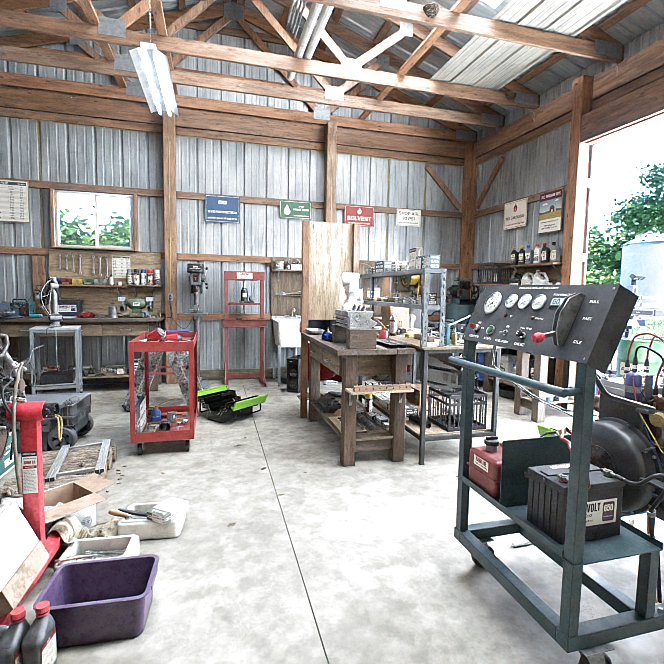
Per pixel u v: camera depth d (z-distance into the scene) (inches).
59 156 209.89
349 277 153.92
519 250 228.99
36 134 206.64
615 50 169.13
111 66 187.27
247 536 87.92
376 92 249.20
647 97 154.45
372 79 191.01
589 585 65.12
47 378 181.06
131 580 69.45
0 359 71.97
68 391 205.48
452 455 133.79
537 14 152.15
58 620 59.16
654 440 67.24
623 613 57.79
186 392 176.02
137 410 128.14
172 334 142.17
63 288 213.17
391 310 179.84
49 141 208.27
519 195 229.44
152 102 167.31
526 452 66.77
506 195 238.96
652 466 63.65
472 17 152.08
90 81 210.73
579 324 53.76
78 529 82.52
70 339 217.78
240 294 238.26
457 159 264.68
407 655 59.87
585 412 51.32
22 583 60.29
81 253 213.99
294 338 224.27
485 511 99.81
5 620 57.73
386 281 258.96
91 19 158.48
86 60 184.60
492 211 248.54
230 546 84.40
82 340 219.37
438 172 263.69
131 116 215.38
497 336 67.19
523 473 66.95
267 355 245.07
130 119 215.38
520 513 64.91
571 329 54.58
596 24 167.36
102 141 214.29
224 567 78.01
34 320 190.60
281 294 236.21
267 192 237.56
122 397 196.25
